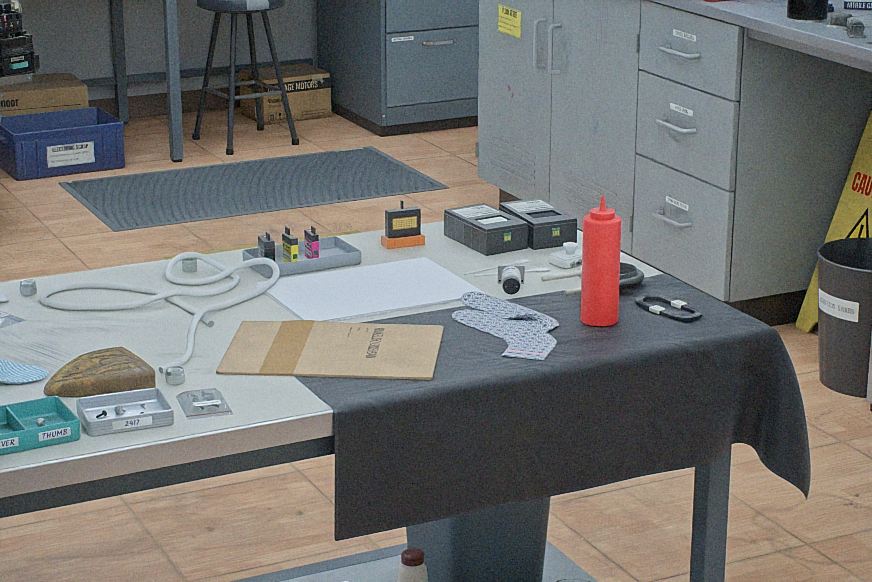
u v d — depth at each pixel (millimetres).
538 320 2736
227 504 4037
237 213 6167
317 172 6665
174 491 4100
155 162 6805
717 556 2852
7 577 3717
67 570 3745
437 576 3152
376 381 2526
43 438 2310
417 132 7236
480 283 2929
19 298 2859
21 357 2616
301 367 2566
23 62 4643
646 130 5224
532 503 3108
